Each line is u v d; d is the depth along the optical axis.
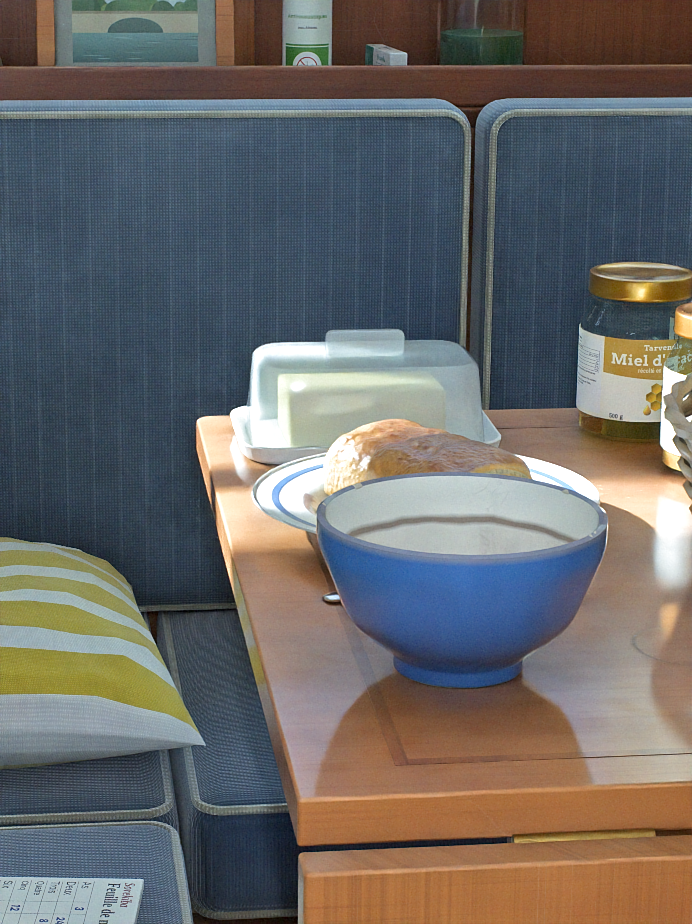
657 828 0.987
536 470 1.372
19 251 1.914
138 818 1.645
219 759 1.724
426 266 1.964
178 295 1.942
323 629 1.158
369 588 1.051
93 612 1.741
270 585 1.222
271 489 1.329
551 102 1.965
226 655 1.932
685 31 2.165
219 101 1.946
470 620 1.041
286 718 1.046
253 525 1.322
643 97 2.033
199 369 1.962
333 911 0.951
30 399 1.952
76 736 1.653
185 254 1.933
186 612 2.035
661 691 1.083
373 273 1.958
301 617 1.175
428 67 2.004
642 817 0.984
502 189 1.957
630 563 1.264
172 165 1.913
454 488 1.154
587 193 1.963
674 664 1.117
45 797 1.653
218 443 1.489
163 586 2.010
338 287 1.957
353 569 1.052
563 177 1.957
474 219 2.008
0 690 1.646
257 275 1.945
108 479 1.978
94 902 1.482
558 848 0.971
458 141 1.943
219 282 1.943
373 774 0.987
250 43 2.114
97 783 1.677
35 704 1.647
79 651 1.684
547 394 2.006
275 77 1.988
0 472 1.963
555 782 0.981
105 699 1.659
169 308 1.944
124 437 1.970
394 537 1.146
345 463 1.318
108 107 1.911
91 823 1.624
